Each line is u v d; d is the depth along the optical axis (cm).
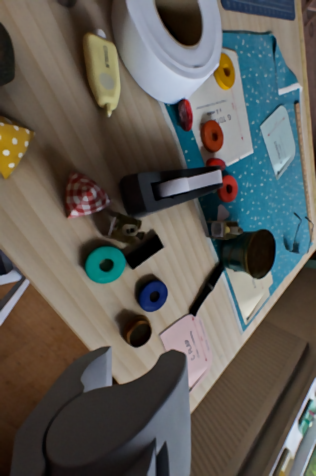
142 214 21.7
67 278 22.3
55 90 19.6
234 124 35.9
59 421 8.4
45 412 8.9
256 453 94.2
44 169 19.9
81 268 23.1
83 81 21.0
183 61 21.8
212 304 38.3
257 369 120.4
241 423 100.2
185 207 31.4
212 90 31.8
